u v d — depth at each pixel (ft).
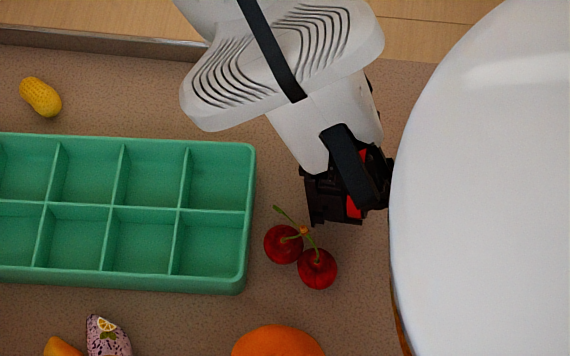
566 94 1.300
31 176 2.042
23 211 1.964
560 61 1.326
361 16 1.212
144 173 2.031
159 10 5.944
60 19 5.950
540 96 1.301
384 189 1.617
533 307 1.160
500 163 1.255
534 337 1.142
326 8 1.243
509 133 1.276
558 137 1.269
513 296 1.168
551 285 1.172
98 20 5.931
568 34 1.346
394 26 5.794
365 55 1.235
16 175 2.045
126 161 2.000
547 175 1.244
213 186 2.008
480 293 1.172
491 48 1.342
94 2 6.000
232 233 1.954
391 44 5.733
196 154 1.992
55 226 1.982
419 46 5.716
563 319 1.151
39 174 2.043
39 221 1.990
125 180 1.999
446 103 1.303
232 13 1.282
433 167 1.258
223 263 1.924
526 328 1.148
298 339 1.697
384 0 5.891
